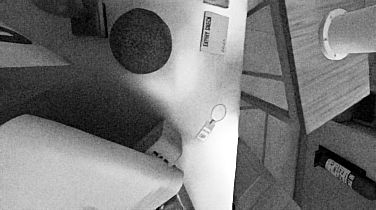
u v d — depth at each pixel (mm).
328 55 290
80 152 84
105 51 180
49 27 159
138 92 198
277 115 378
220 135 252
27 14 152
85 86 176
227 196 269
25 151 75
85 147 87
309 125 300
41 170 80
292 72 283
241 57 254
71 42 167
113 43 127
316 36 284
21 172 78
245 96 541
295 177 1689
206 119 239
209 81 235
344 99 339
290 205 717
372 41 225
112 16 180
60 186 88
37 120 83
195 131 234
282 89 1495
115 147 98
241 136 1354
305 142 1583
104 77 182
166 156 165
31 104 159
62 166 82
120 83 189
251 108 1368
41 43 158
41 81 161
